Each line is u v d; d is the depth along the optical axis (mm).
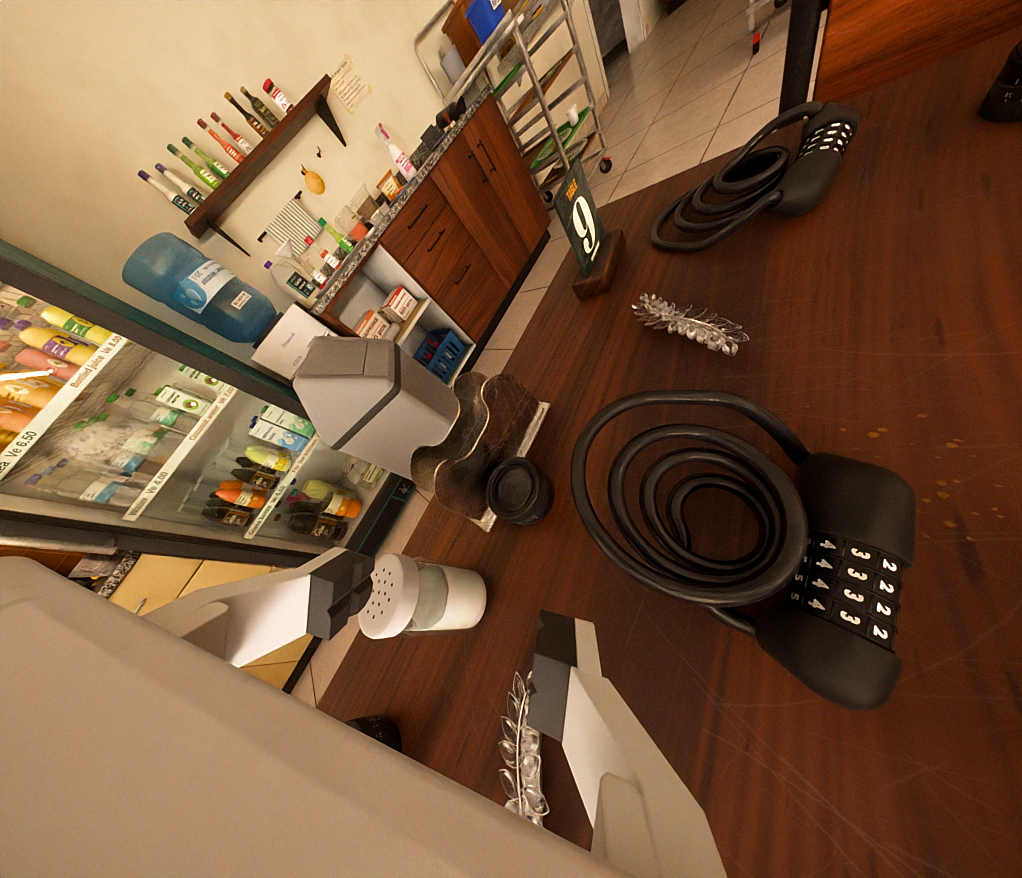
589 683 54
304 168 1378
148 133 1091
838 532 105
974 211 146
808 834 95
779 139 251
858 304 157
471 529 251
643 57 2768
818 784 98
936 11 225
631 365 231
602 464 205
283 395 1037
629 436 202
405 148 1694
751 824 102
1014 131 152
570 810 131
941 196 158
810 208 194
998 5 212
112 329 757
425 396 1033
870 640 92
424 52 1656
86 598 52
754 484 127
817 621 98
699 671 128
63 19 937
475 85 1865
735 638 126
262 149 1189
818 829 94
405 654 230
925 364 131
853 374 144
